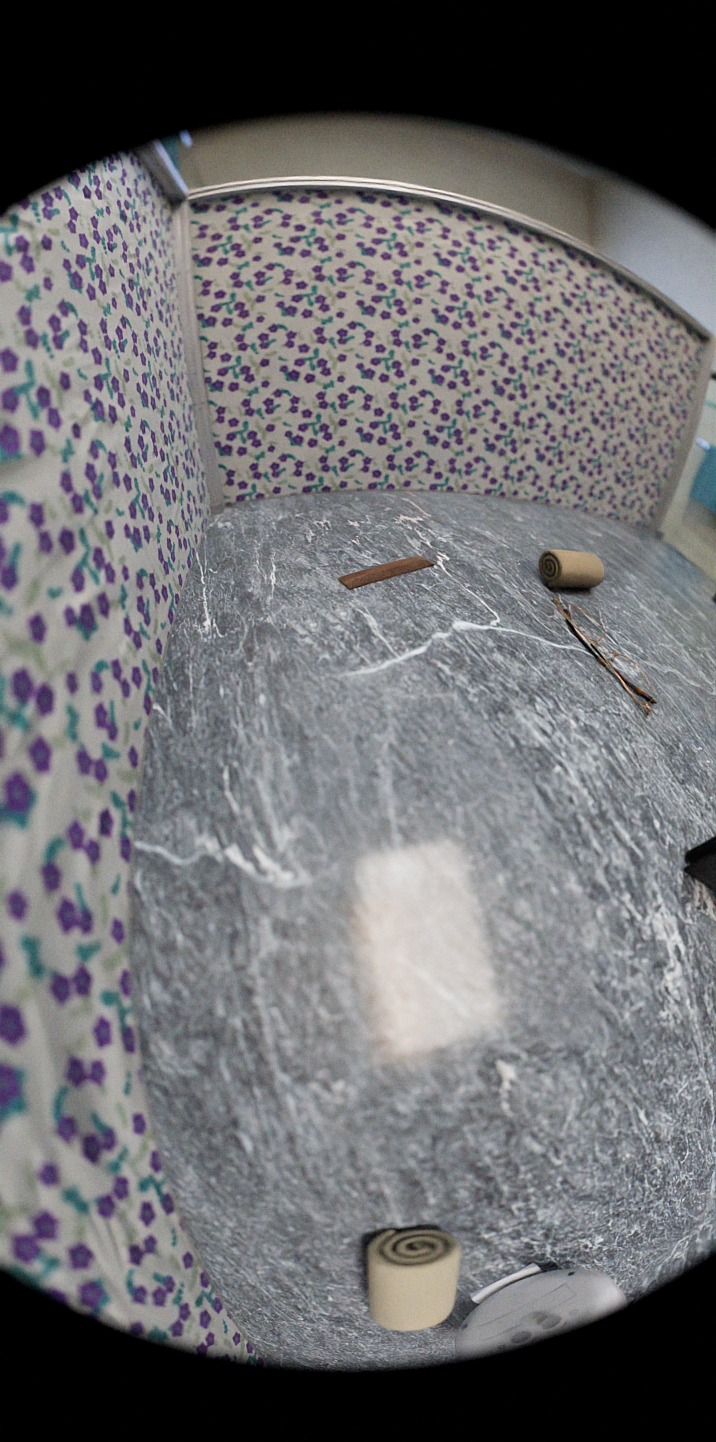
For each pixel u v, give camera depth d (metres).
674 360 0.204
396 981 0.151
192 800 0.207
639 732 0.233
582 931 0.157
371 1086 0.120
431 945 0.161
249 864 0.186
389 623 0.298
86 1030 0.094
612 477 0.474
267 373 0.322
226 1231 0.055
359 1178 0.086
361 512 0.449
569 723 0.238
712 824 0.183
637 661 0.282
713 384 0.404
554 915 0.164
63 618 0.138
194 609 0.318
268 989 0.149
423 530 0.415
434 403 0.385
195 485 0.377
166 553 0.286
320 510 0.456
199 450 0.386
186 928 0.164
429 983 0.150
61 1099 0.059
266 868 0.185
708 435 0.612
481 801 0.206
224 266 0.157
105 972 0.125
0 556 0.087
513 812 0.201
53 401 0.087
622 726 0.237
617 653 0.266
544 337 0.260
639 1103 0.086
